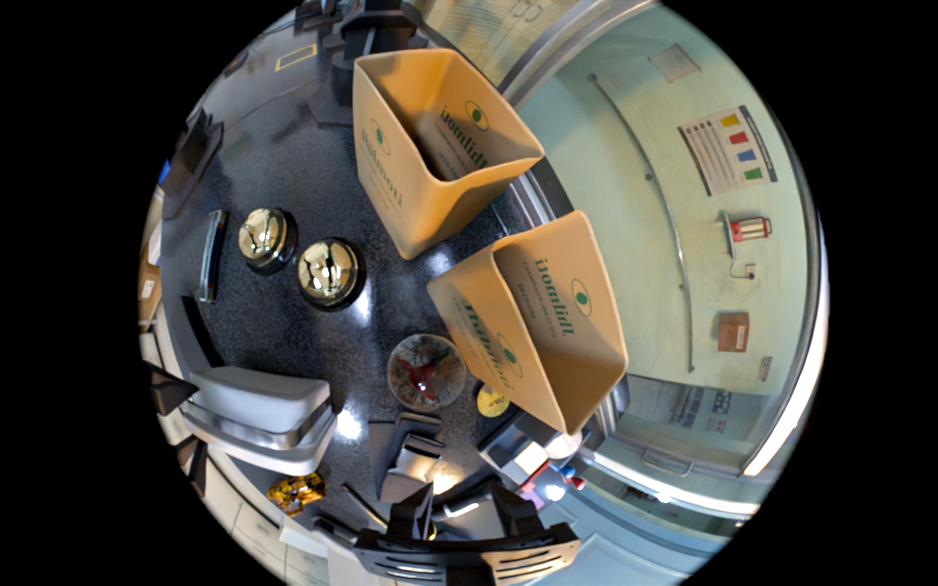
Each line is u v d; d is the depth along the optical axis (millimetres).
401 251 213
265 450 64
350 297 194
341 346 196
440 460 234
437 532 215
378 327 215
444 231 198
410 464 195
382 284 219
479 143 146
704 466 149
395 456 199
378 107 76
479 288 119
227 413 59
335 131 183
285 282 167
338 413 186
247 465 94
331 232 193
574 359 196
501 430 268
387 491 179
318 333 184
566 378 174
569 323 188
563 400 150
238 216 127
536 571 53
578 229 135
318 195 183
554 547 61
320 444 107
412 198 110
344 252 169
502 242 111
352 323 203
